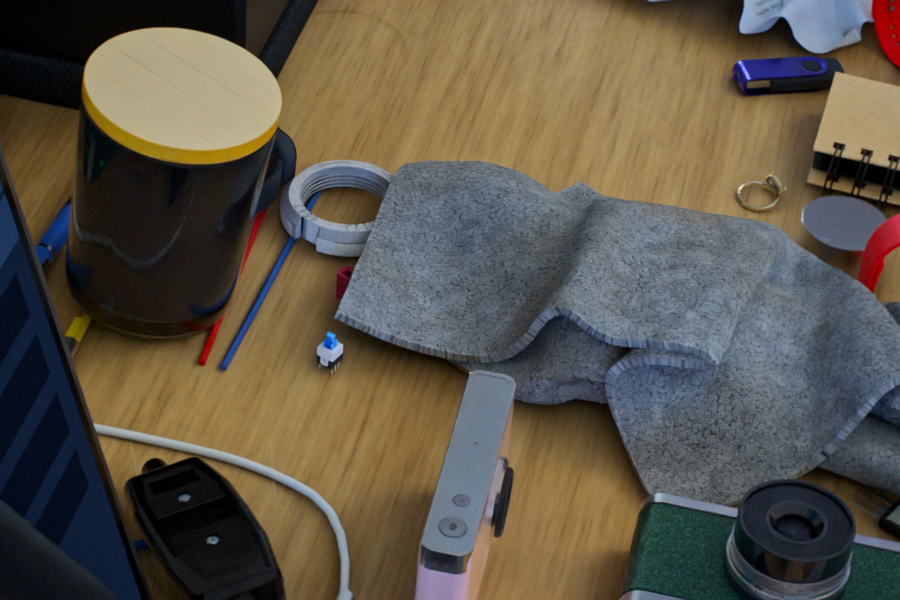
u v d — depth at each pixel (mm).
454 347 1006
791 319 1005
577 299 974
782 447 968
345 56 1195
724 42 1232
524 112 1170
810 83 1197
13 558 240
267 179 1072
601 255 994
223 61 987
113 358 1008
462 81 1186
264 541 881
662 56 1218
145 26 1106
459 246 1050
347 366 1015
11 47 1135
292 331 1030
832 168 1131
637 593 880
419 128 1153
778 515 884
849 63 1226
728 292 977
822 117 1143
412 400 1002
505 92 1182
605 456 984
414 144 1142
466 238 1051
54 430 790
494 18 1233
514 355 1008
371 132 1147
